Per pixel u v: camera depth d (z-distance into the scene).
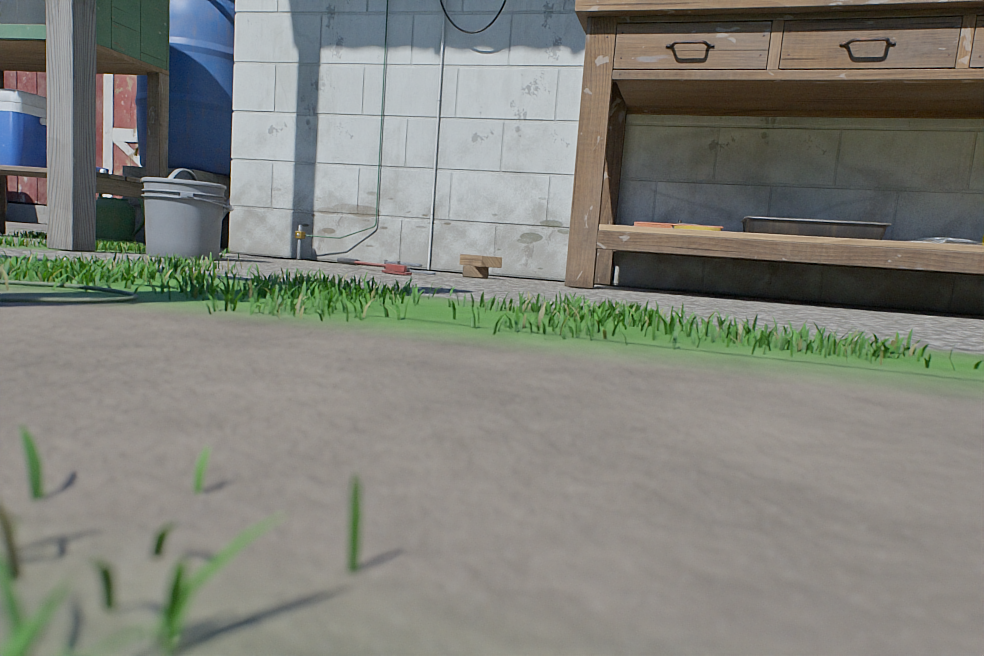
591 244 2.295
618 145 2.736
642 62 2.212
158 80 3.115
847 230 2.218
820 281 2.649
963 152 2.502
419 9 2.944
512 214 2.914
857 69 2.077
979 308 2.528
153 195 2.236
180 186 2.237
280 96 3.132
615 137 2.737
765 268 2.689
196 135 3.721
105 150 8.530
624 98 2.592
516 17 2.847
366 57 3.019
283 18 3.098
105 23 2.823
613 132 2.737
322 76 3.075
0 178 3.407
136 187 3.055
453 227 2.983
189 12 3.648
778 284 2.682
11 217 9.053
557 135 2.843
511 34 2.861
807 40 2.094
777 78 2.121
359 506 0.212
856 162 2.586
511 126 2.887
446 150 2.963
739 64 2.144
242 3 3.140
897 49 2.039
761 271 2.693
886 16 2.040
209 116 3.734
